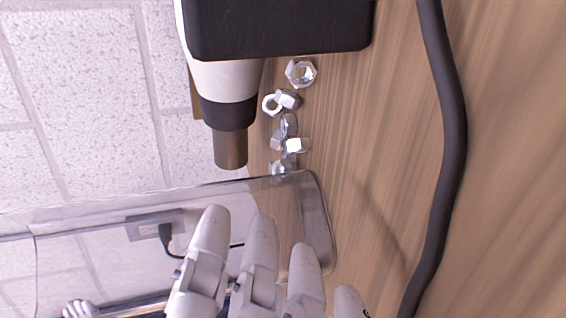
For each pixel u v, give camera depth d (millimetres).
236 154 411
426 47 121
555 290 103
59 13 598
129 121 738
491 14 112
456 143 123
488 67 115
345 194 236
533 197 106
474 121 124
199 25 154
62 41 623
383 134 181
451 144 124
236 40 160
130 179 819
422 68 146
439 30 117
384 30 169
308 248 162
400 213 176
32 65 633
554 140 98
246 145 416
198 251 128
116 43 647
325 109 250
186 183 865
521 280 114
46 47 623
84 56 646
